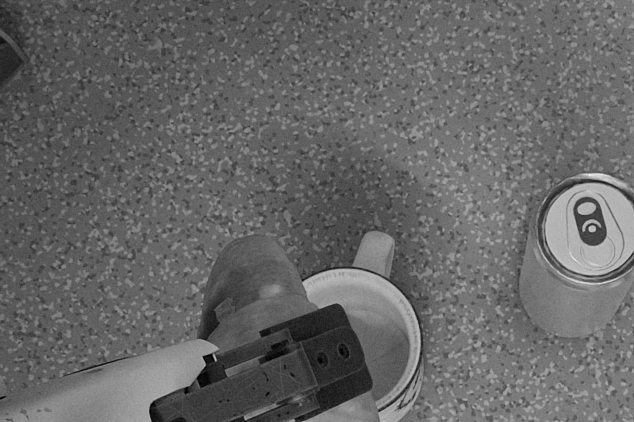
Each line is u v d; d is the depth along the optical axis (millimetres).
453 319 861
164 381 441
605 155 874
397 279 864
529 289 798
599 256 719
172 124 876
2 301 862
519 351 859
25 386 856
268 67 880
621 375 857
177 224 868
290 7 885
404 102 878
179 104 877
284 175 872
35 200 869
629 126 876
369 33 883
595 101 878
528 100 878
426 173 872
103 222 868
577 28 884
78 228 867
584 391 856
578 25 884
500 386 856
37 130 875
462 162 873
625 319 862
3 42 878
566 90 879
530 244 730
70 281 863
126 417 426
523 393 856
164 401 462
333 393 510
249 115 876
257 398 440
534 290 784
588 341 860
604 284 718
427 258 866
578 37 883
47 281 863
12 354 858
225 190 871
